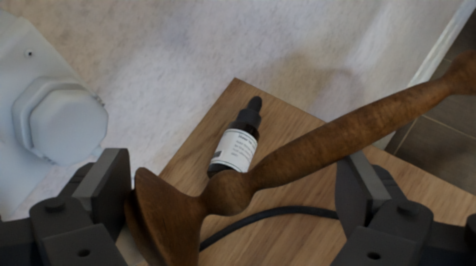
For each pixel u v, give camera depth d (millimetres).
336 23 656
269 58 545
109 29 334
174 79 420
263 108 475
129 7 339
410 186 406
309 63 645
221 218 434
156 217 137
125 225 150
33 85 261
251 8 467
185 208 148
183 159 471
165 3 367
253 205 432
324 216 408
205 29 423
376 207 122
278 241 412
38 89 259
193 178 459
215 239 419
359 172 137
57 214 112
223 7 429
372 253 90
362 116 146
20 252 110
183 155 473
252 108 457
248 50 499
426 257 111
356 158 146
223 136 436
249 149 428
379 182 131
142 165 441
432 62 1270
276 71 575
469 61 143
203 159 466
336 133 145
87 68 334
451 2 1183
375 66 905
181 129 466
